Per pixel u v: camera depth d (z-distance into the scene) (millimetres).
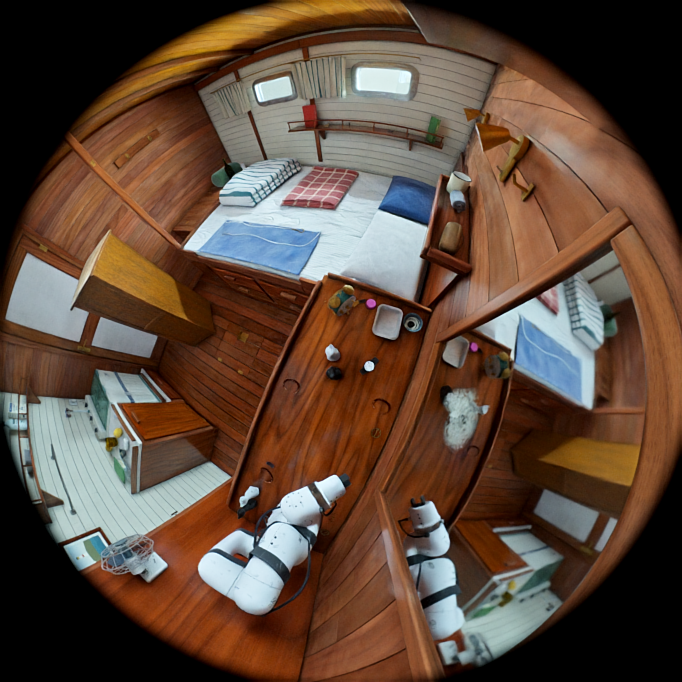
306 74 358
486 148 195
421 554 133
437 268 722
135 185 544
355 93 517
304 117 729
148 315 887
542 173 118
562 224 106
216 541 315
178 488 774
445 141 689
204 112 551
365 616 90
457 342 359
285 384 637
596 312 66
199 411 1441
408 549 159
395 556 159
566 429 73
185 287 1300
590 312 73
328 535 483
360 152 1028
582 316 82
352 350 659
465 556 84
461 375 296
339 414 608
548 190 117
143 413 805
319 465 564
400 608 68
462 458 193
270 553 171
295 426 601
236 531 287
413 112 566
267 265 940
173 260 1346
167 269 1320
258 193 1055
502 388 179
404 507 247
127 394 845
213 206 1161
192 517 352
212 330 1572
